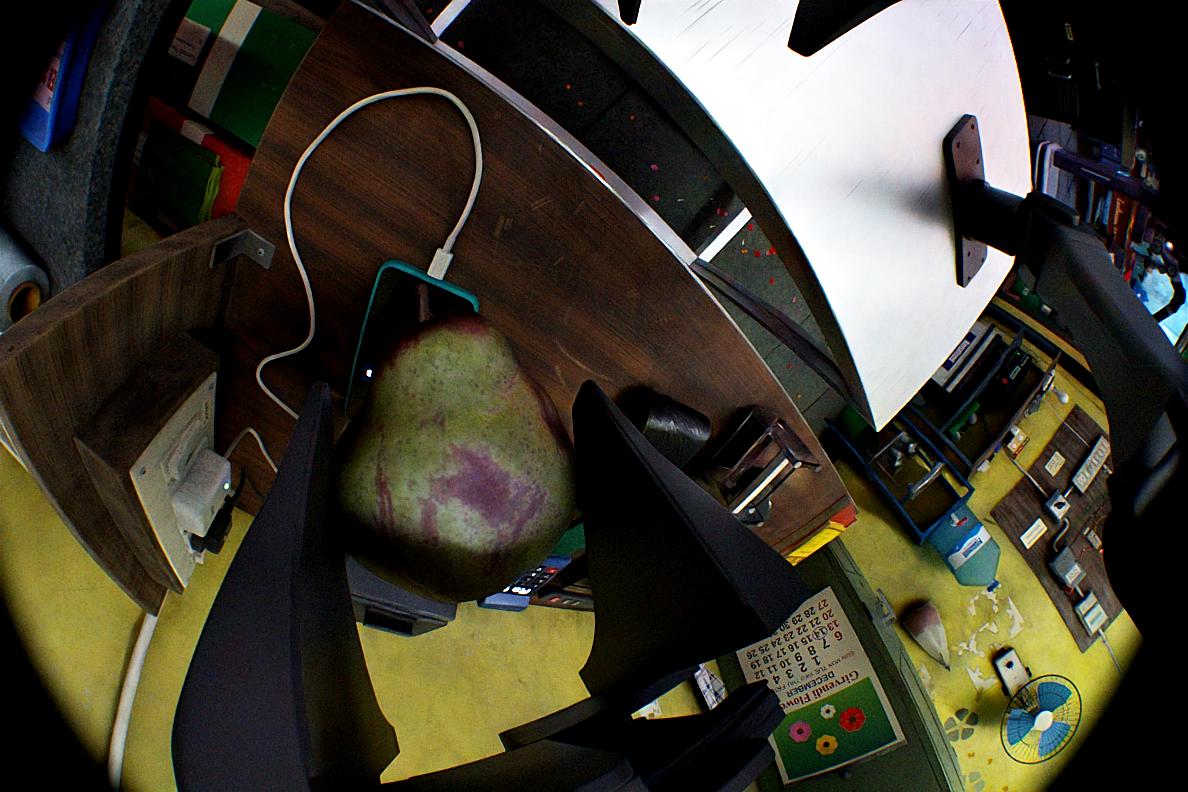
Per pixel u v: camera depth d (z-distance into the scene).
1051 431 0.714
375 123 0.153
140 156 0.255
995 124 0.134
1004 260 0.244
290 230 0.173
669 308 0.266
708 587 0.061
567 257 0.230
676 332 0.281
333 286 0.206
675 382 0.313
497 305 0.242
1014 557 0.684
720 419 0.355
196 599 0.204
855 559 1.399
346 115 0.143
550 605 0.610
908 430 1.297
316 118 0.139
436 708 0.333
